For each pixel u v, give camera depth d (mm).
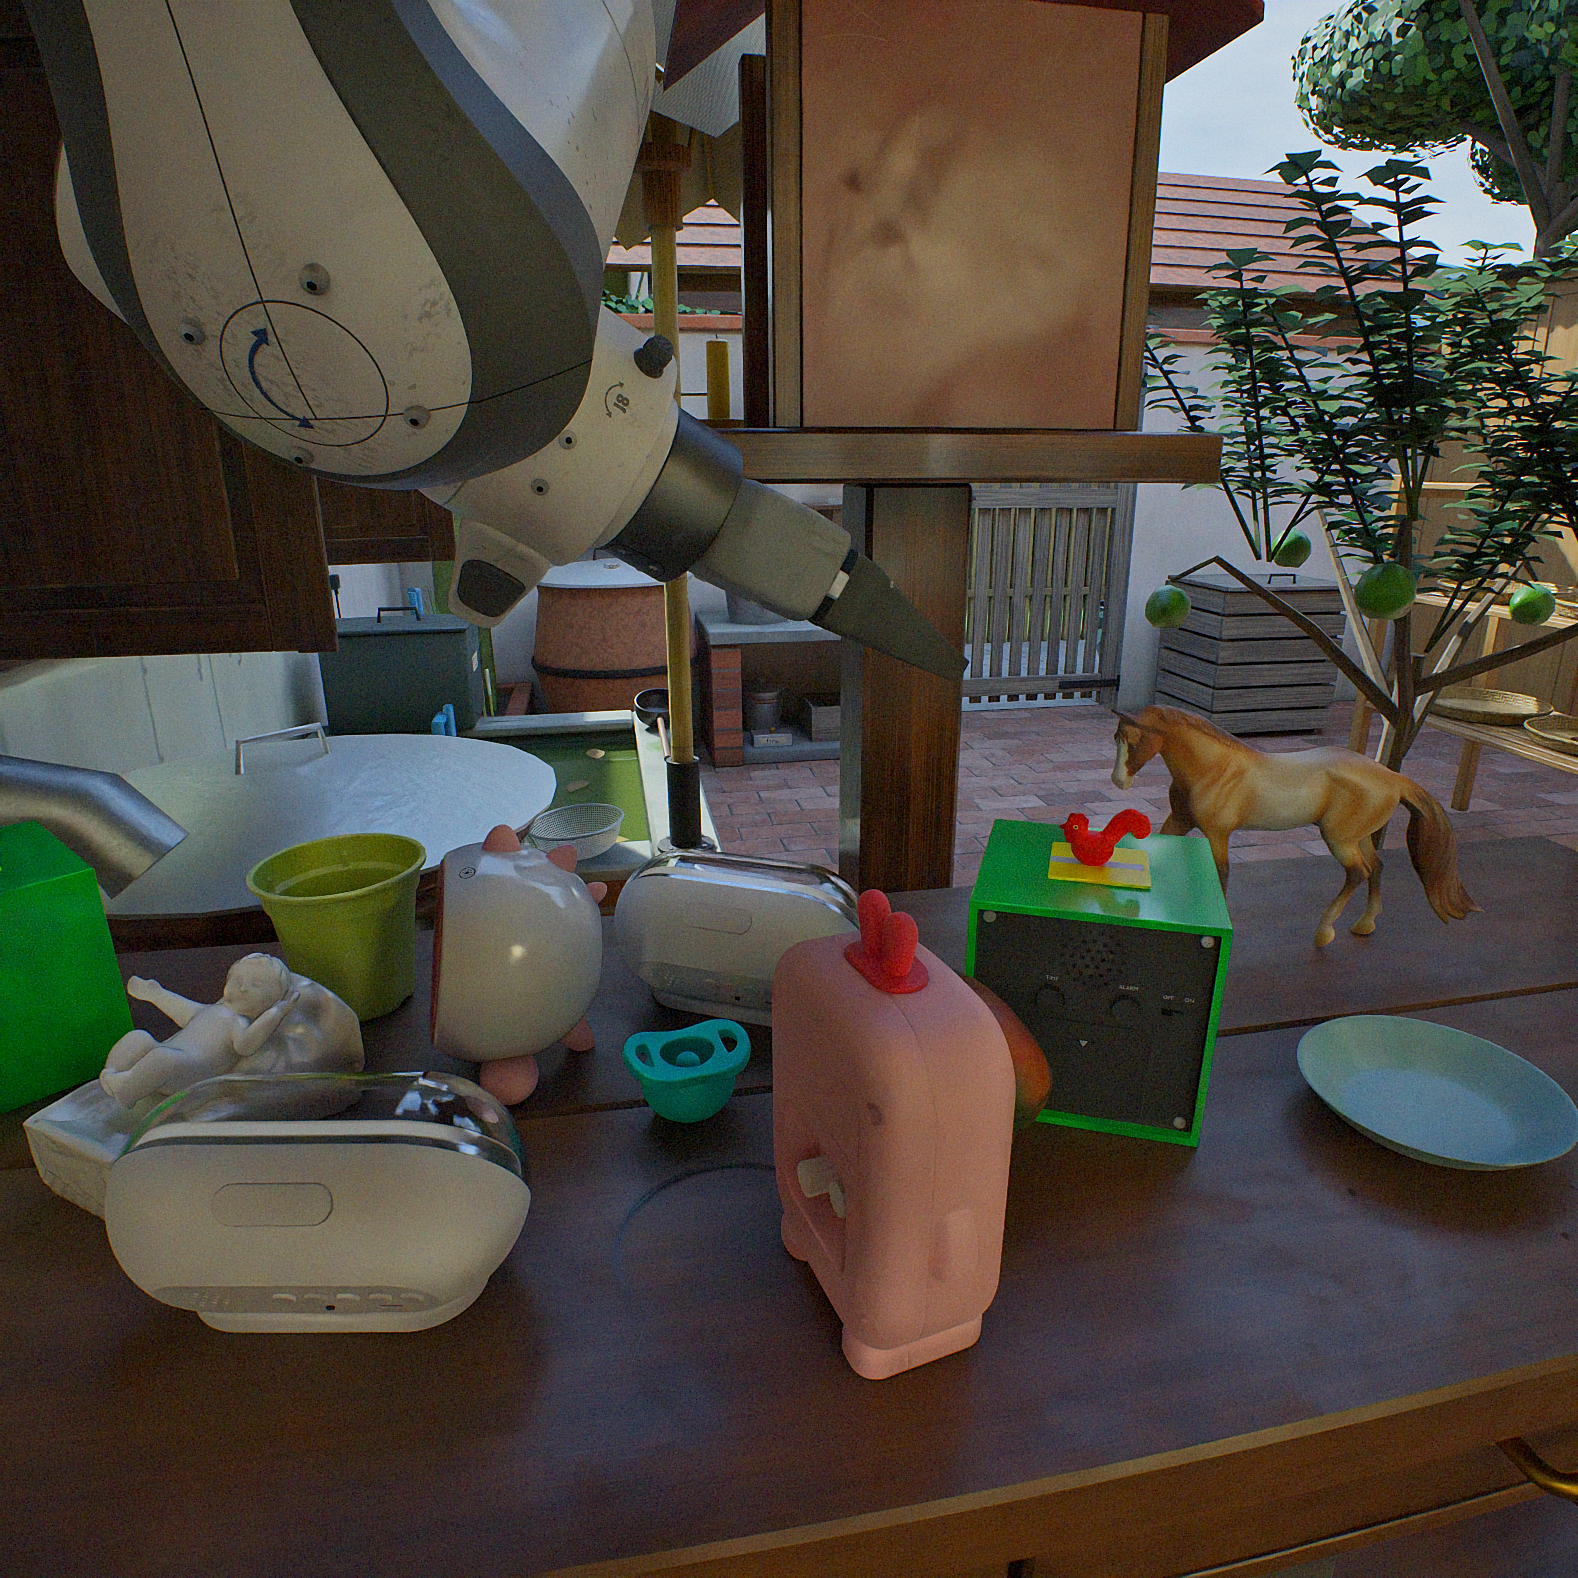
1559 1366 326
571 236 190
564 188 189
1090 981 437
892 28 673
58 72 155
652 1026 543
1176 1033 432
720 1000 544
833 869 2813
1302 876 733
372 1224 314
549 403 210
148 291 178
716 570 357
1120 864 468
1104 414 786
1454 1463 395
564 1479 295
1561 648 3813
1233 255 930
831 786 3535
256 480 949
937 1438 308
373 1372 330
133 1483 289
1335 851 602
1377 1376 324
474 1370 332
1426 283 1003
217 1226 312
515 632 3973
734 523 356
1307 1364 330
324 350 179
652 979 549
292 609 979
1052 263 742
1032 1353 338
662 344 319
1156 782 3565
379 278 172
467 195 170
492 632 3956
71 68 153
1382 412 942
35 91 829
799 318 721
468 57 169
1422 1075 483
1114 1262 377
